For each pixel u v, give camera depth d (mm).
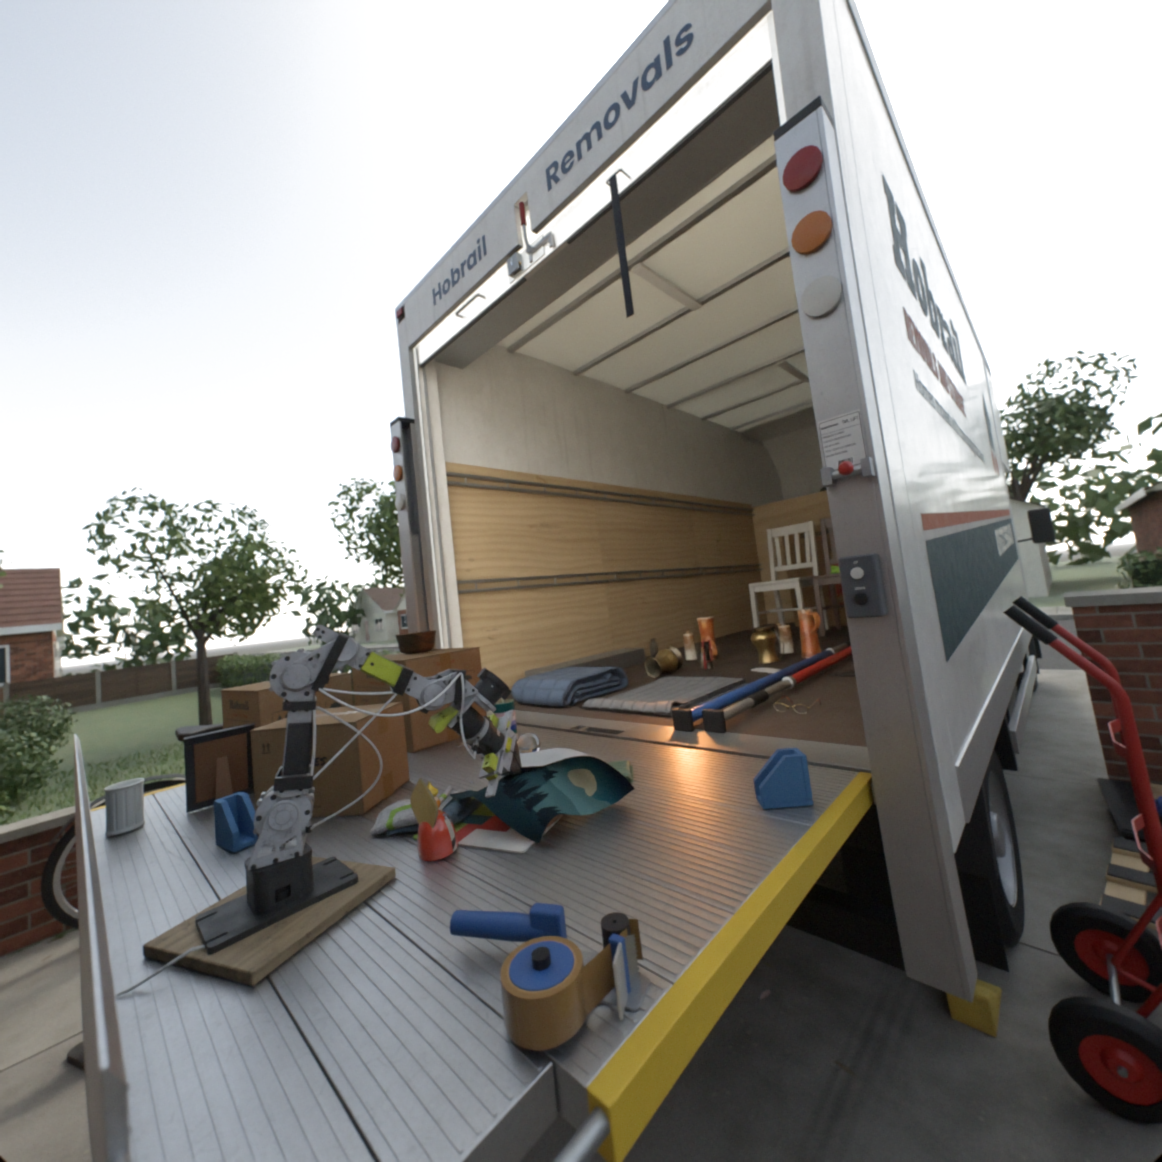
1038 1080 1305
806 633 2798
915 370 1547
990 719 1617
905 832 1022
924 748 997
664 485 4279
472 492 2841
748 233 2396
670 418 4501
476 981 627
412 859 968
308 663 863
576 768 1170
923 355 1712
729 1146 1222
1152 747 2484
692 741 1512
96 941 392
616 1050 513
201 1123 498
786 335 3442
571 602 3287
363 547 13453
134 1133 496
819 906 1348
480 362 3015
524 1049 527
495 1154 455
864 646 1063
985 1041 1417
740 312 3083
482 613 2780
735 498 5213
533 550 3112
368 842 1068
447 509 2645
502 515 2974
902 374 1378
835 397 1089
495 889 829
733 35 1327
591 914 733
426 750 1772
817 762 1225
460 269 2243
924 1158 1162
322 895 828
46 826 2553
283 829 818
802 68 1207
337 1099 502
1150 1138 1131
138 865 1106
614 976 546
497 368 3106
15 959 2385
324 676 867
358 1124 475
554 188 1807
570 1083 495
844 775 1128
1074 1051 1237
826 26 1207
